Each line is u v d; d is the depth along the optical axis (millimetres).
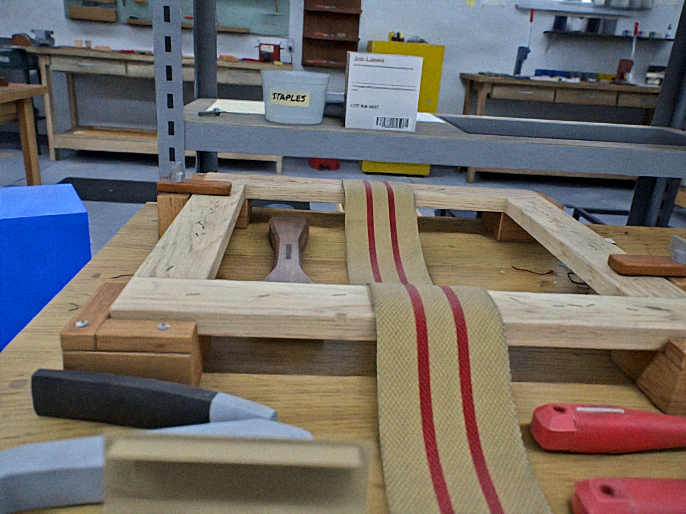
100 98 5246
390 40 4968
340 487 205
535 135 956
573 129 1070
